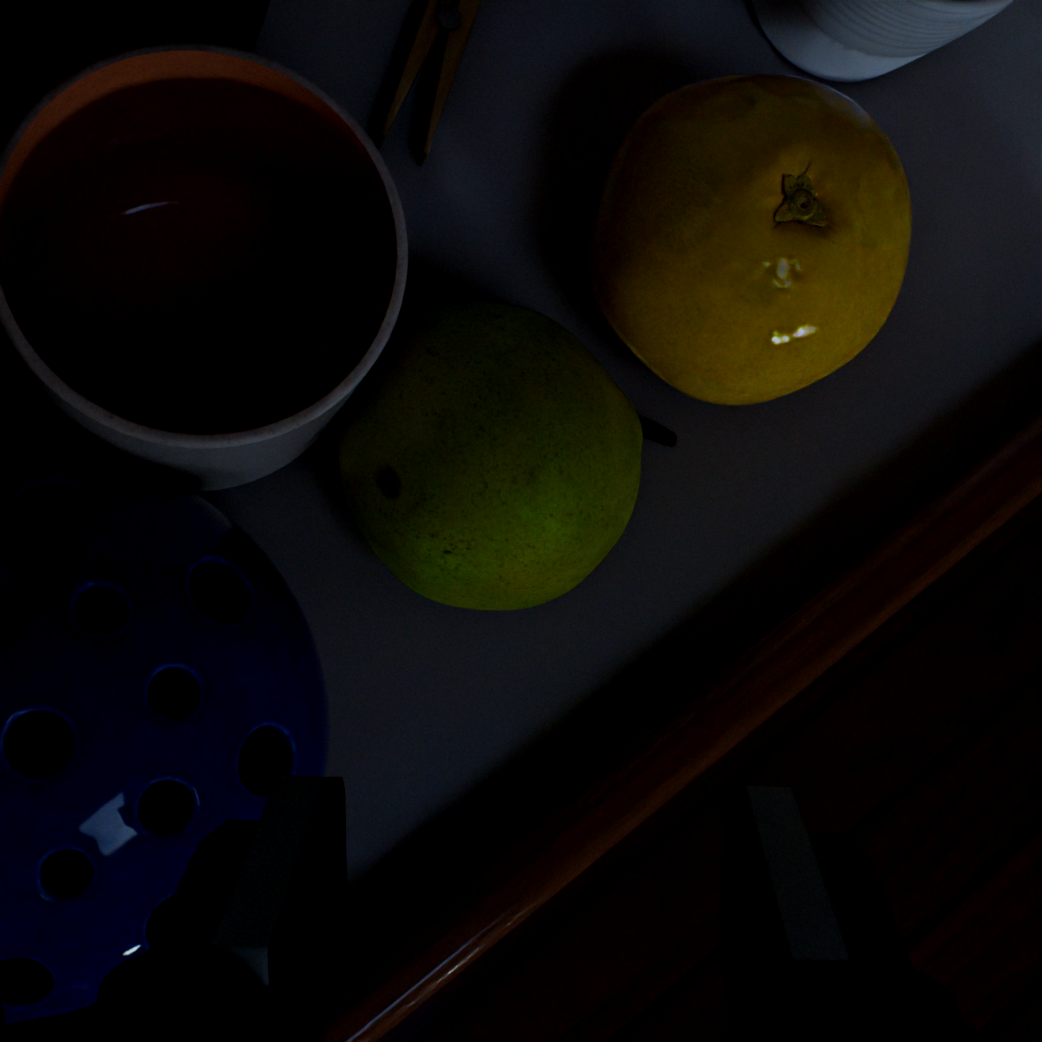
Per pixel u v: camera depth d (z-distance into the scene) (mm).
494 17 393
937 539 375
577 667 381
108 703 282
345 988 331
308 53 379
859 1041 117
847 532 403
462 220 385
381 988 331
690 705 358
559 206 392
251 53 295
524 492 312
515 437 311
